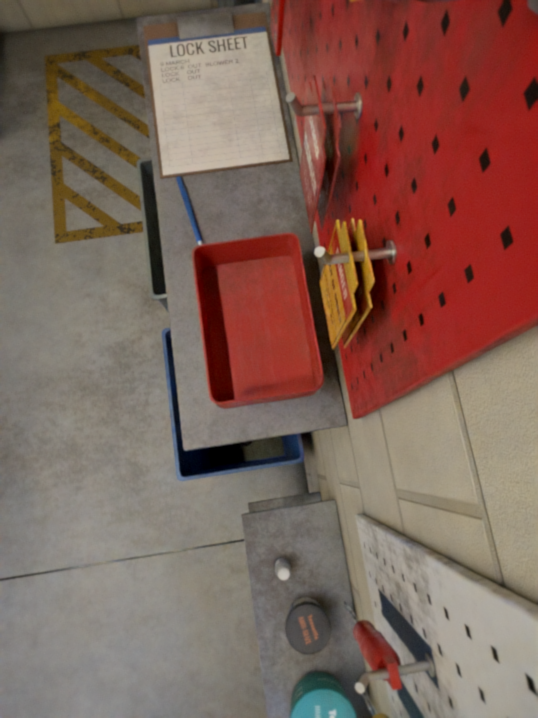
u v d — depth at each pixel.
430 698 0.425
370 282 0.337
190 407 0.701
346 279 0.358
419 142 0.273
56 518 1.634
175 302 0.738
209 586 1.590
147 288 1.824
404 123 0.290
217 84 0.822
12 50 2.063
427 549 0.393
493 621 0.268
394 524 0.511
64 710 1.505
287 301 0.736
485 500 0.282
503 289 0.207
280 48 0.496
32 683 1.521
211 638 1.555
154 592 1.584
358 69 0.365
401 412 0.425
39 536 1.620
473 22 0.200
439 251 0.267
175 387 1.294
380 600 0.587
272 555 0.938
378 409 0.507
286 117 0.814
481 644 0.290
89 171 1.933
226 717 1.505
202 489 1.659
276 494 1.658
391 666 0.395
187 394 0.706
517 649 0.244
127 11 2.073
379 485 0.555
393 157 0.318
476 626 0.294
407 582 0.446
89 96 2.013
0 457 1.678
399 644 0.519
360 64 0.359
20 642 1.547
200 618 1.568
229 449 1.687
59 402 1.723
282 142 0.797
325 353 0.721
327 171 0.425
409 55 0.269
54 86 2.022
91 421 1.709
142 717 1.503
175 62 0.831
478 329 0.235
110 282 1.828
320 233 0.631
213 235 0.763
